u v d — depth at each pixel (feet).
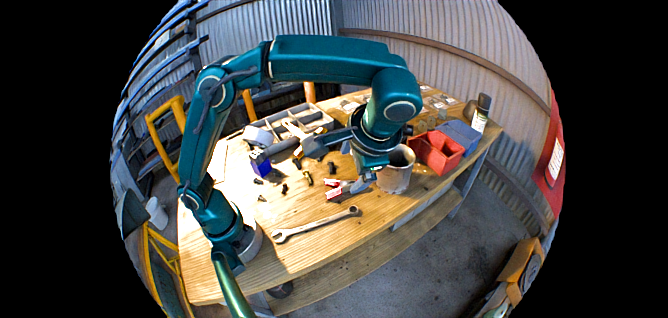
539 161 2.445
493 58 3.057
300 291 2.678
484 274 2.965
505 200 4.289
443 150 2.028
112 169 2.533
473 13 2.601
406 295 3.161
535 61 1.365
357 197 1.733
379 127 0.687
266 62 0.539
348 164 2.057
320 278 2.853
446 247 3.819
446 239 3.975
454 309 2.576
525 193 3.242
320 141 0.754
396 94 0.515
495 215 4.106
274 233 1.481
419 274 3.470
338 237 1.457
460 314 2.403
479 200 4.612
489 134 2.320
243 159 2.263
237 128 8.696
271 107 9.198
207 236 1.111
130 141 4.362
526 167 3.236
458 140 1.994
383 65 0.565
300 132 2.272
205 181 0.985
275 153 2.293
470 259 3.412
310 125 2.672
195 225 1.544
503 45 2.405
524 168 3.337
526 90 2.273
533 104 2.348
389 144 0.784
